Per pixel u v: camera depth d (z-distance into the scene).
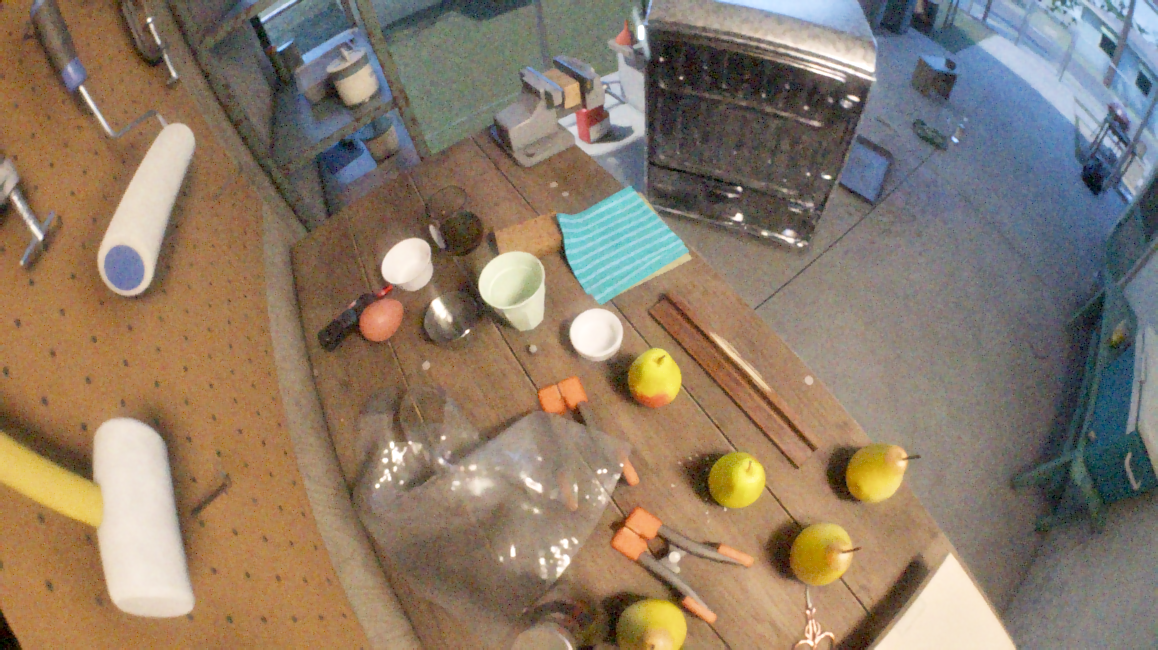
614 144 2.162
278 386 0.435
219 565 0.180
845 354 1.451
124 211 0.171
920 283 1.572
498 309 0.549
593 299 0.633
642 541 0.432
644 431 0.525
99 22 0.137
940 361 1.372
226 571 0.183
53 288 0.106
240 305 0.424
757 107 1.248
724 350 0.548
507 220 0.732
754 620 0.384
